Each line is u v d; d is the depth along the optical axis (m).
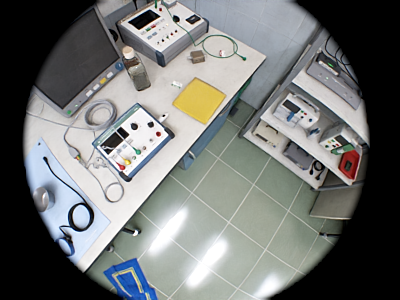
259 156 1.437
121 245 1.145
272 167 1.406
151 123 0.461
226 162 1.407
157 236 1.185
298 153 1.276
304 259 1.137
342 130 0.799
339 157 0.966
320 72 0.655
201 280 1.083
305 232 1.218
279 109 1.010
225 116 1.157
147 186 0.458
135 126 0.452
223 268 1.119
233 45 0.671
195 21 0.611
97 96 0.556
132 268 1.086
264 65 1.149
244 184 1.347
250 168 1.396
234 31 1.077
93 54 0.454
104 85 0.574
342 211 0.925
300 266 1.116
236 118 1.561
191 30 0.604
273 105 1.078
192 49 0.651
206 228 1.219
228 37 0.685
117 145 0.449
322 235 1.165
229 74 0.611
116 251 1.126
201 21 0.626
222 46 0.665
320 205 1.199
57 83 0.406
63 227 0.400
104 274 1.051
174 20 0.587
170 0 0.596
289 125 1.010
